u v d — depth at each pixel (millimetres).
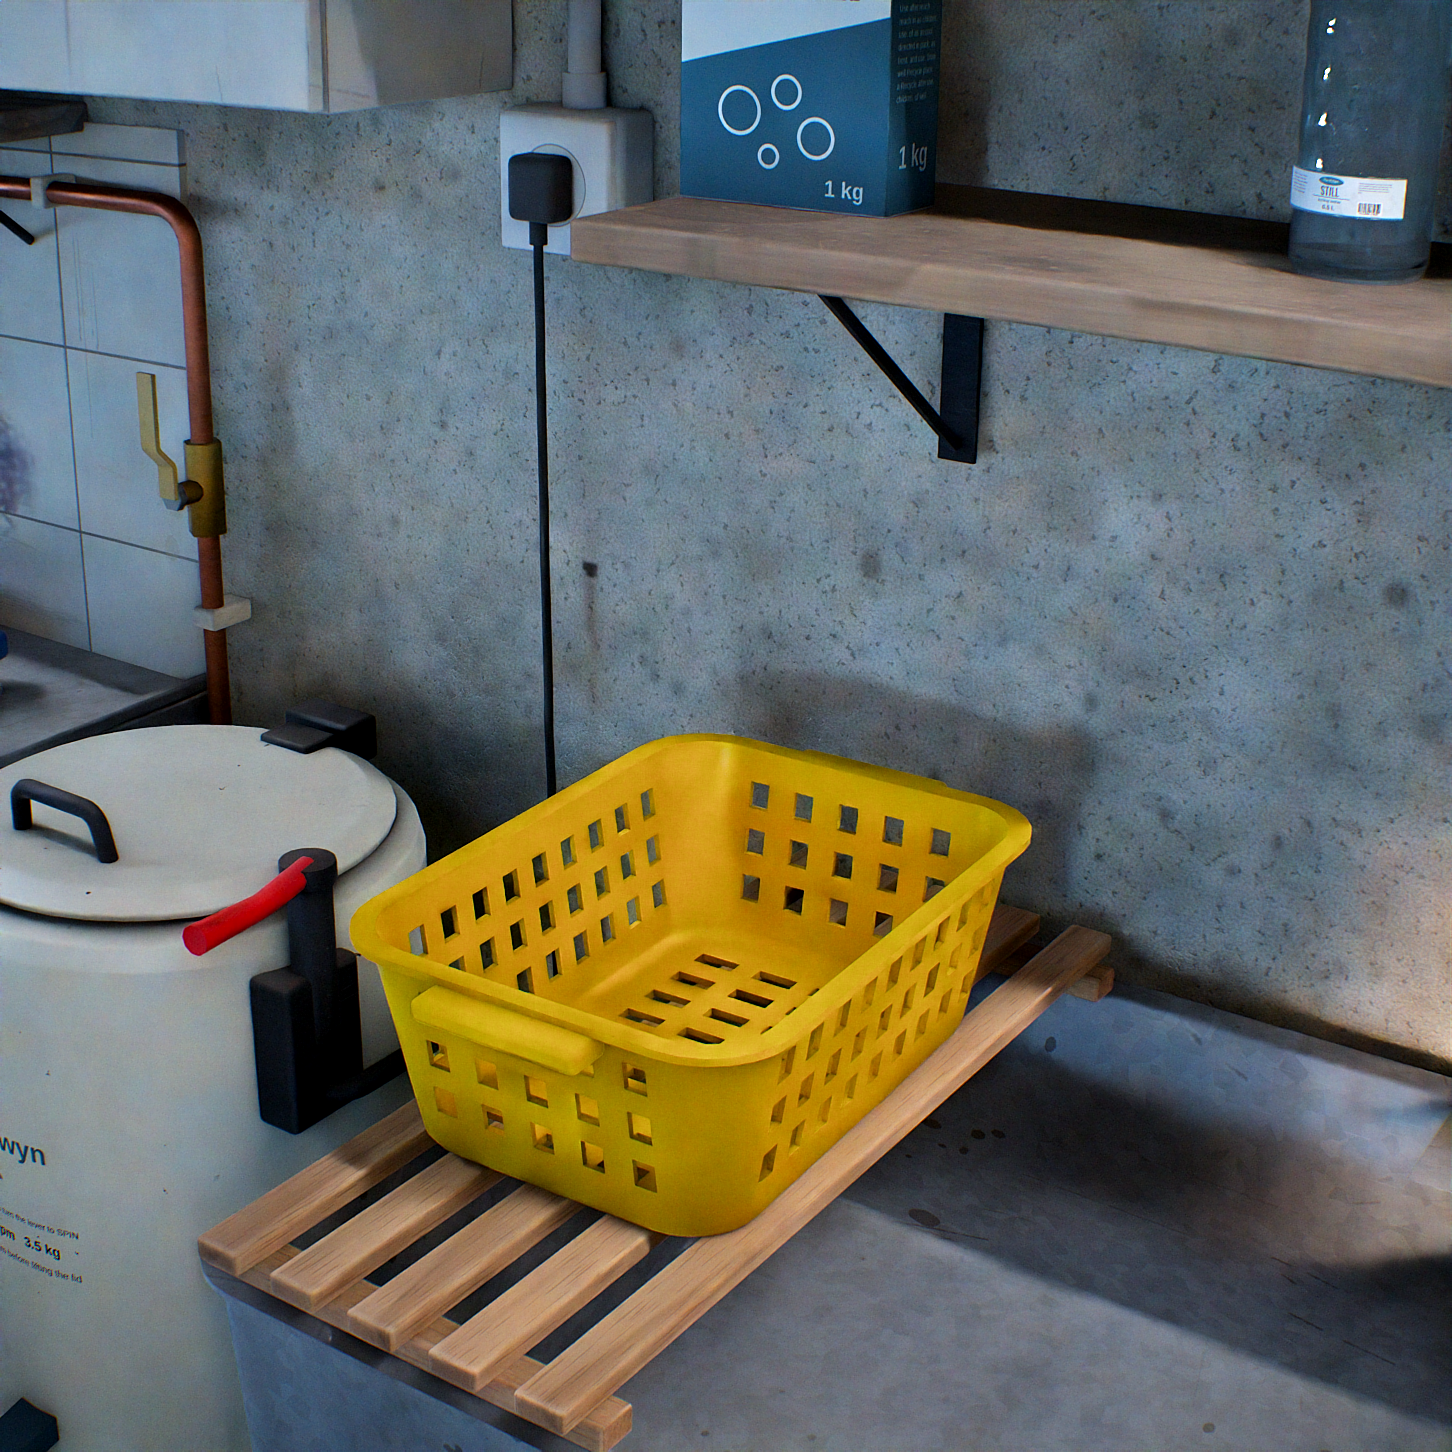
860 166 1099
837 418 1324
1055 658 1289
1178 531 1220
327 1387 987
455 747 1589
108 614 1757
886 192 1096
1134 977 1323
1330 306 915
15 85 1376
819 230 1066
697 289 1353
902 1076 1113
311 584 1624
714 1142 960
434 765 1607
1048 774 1315
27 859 1315
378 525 1567
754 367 1346
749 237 1044
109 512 1719
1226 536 1204
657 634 1452
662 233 1064
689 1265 978
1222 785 1251
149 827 1354
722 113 1131
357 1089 1319
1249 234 1085
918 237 1052
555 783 1454
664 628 1448
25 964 1273
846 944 1226
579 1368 909
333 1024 1303
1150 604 1243
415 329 1492
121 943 1265
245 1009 1293
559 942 1167
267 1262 993
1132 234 1075
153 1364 1369
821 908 1231
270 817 1374
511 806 1575
